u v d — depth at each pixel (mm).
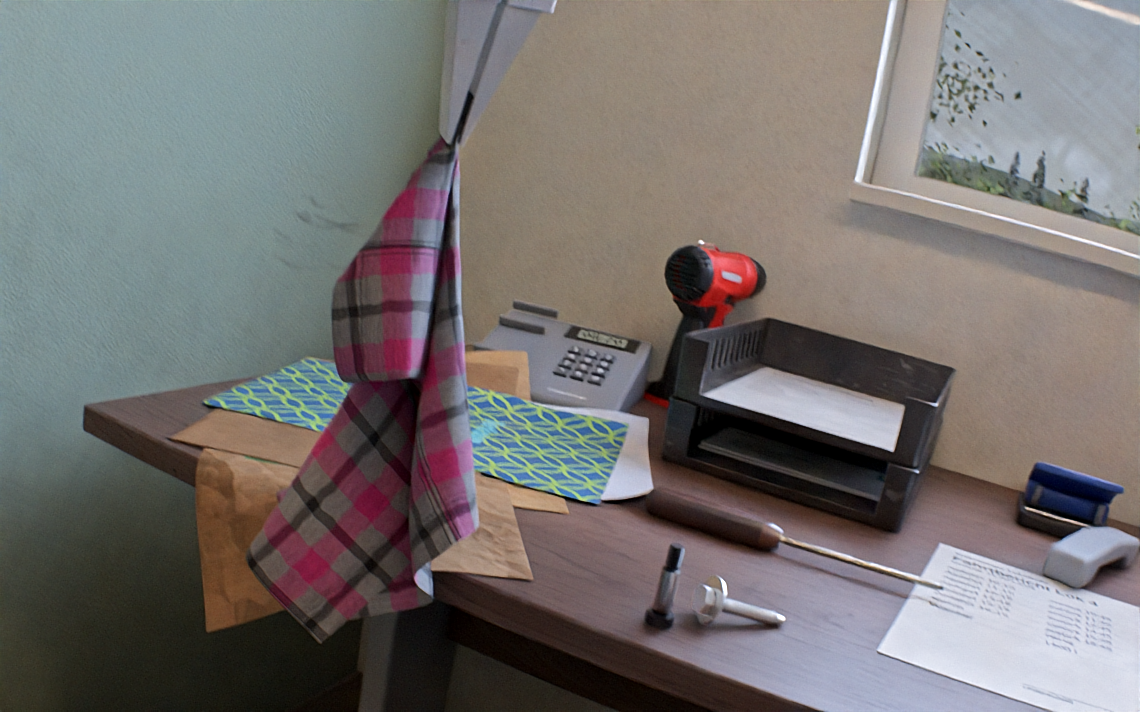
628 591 654
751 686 553
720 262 1181
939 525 949
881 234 1230
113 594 1088
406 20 1315
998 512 1043
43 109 828
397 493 612
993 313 1180
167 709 1223
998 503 1082
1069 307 1138
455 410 577
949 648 650
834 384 1232
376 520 609
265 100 1117
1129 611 782
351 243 1354
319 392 948
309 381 983
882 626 673
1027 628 709
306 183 1231
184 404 837
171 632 1202
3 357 866
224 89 1050
